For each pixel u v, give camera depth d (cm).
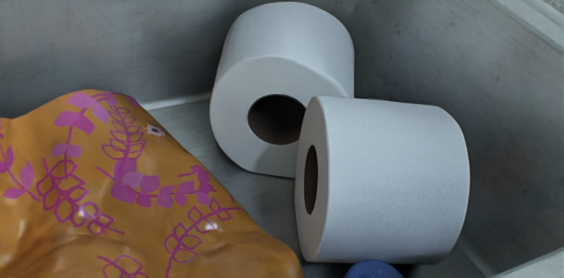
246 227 48.3
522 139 44.8
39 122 48.5
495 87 46.1
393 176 40.7
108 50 53.6
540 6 45.1
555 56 41.6
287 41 48.5
